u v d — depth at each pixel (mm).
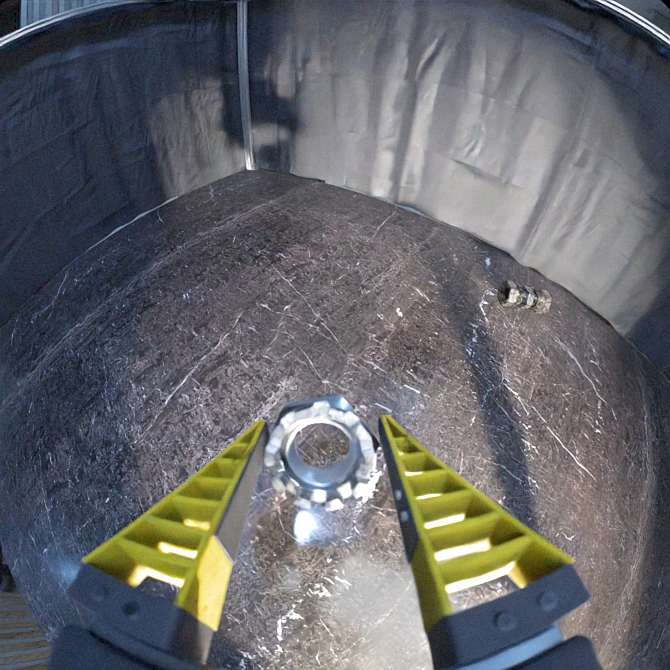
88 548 124
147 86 307
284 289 342
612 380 270
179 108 407
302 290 342
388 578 151
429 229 475
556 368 282
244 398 246
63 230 350
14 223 227
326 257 391
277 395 250
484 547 56
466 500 63
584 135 201
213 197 549
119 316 303
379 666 96
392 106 385
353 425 106
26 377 221
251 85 489
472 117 315
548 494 183
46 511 129
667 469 155
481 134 329
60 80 134
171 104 383
